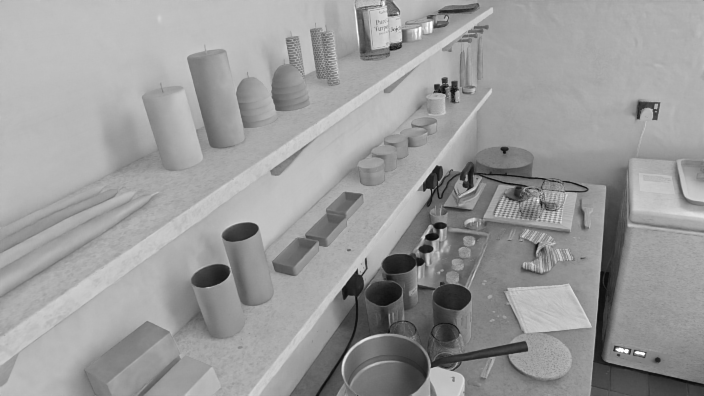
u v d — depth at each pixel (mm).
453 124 1522
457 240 1640
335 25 1134
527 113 2416
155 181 598
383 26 1055
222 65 634
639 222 1785
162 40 697
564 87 2276
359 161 1213
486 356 948
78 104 594
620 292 1955
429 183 1755
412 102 1656
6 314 381
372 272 1520
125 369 603
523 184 1953
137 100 672
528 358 1142
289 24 971
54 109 567
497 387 1091
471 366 1155
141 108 680
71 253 459
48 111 561
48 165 569
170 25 707
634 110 2181
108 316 670
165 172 621
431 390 1015
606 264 2599
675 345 1948
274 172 932
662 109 2125
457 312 1146
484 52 2372
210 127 665
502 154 2269
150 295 734
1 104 513
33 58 537
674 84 2057
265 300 832
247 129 742
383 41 1068
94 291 425
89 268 431
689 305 1842
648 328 1970
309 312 798
